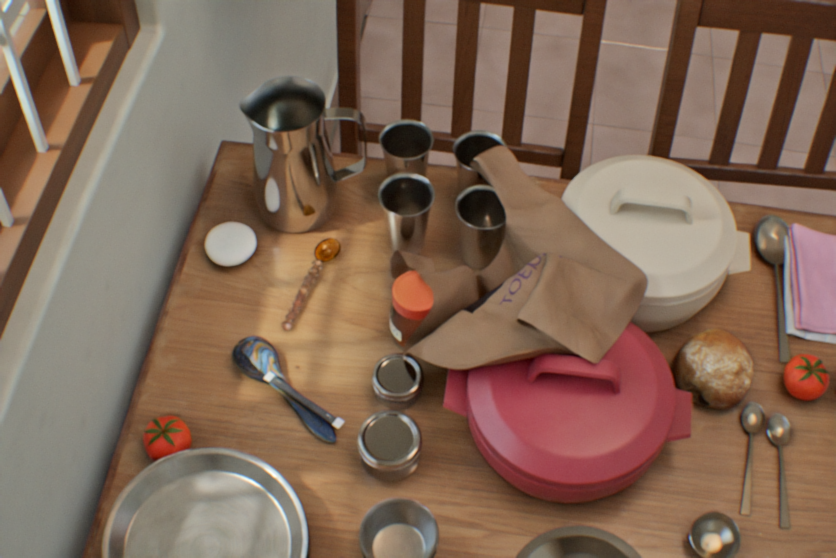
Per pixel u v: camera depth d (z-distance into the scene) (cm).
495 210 143.2
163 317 140.6
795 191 253.9
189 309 141.2
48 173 115.9
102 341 129.2
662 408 121.6
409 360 132.8
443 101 270.7
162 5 134.9
